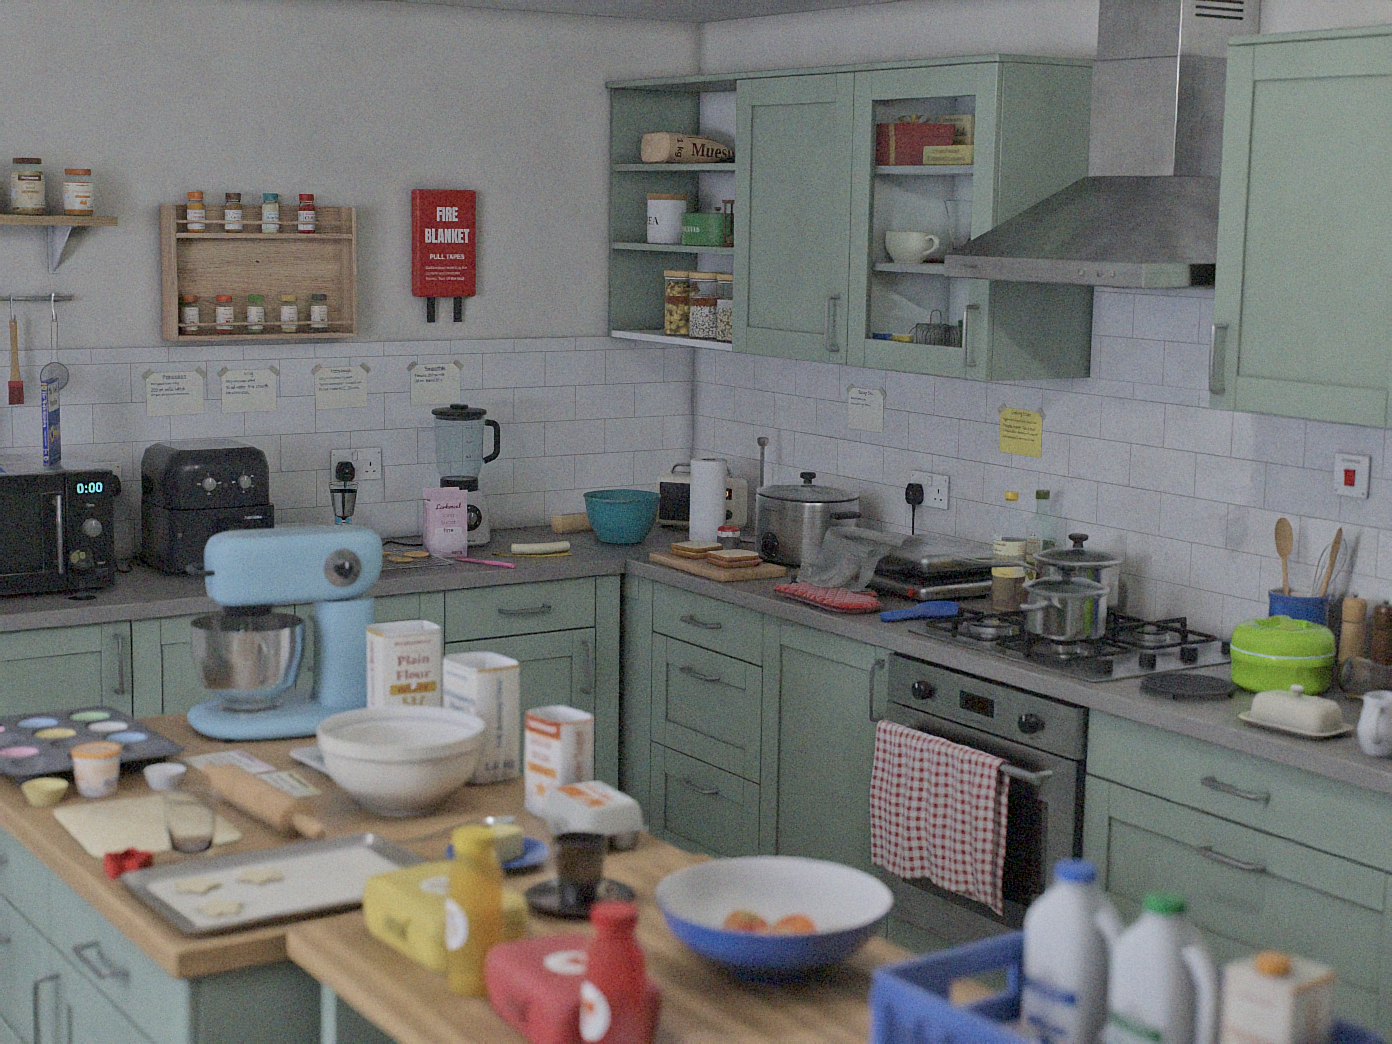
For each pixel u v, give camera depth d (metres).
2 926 3.447
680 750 5.497
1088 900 2.199
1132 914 4.159
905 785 4.589
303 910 2.802
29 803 3.328
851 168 5.159
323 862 3.040
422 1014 2.468
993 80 4.713
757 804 5.218
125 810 3.277
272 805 3.180
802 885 2.741
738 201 5.564
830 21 5.712
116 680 4.924
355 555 3.801
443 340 5.907
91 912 3.041
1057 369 4.916
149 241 5.422
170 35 5.381
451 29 5.799
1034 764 4.331
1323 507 4.426
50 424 5.039
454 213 5.830
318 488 5.757
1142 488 4.855
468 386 5.964
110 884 2.945
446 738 3.440
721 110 6.150
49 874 3.210
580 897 2.830
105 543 5.016
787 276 5.418
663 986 2.567
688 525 6.108
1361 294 3.929
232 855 3.023
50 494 4.930
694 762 5.445
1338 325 3.978
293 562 3.754
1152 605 4.854
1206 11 4.399
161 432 5.498
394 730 3.452
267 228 5.522
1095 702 4.175
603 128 6.098
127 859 2.975
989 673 4.432
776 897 2.739
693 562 5.445
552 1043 2.334
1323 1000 2.000
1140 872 4.142
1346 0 4.300
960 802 4.434
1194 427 4.710
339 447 5.775
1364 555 4.347
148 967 2.845
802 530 5.472
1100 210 4.438
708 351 6.297
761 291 5.518
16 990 3.428
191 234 5.383
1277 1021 1.978
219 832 3.171
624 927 2.241
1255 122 4.110
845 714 4.905
